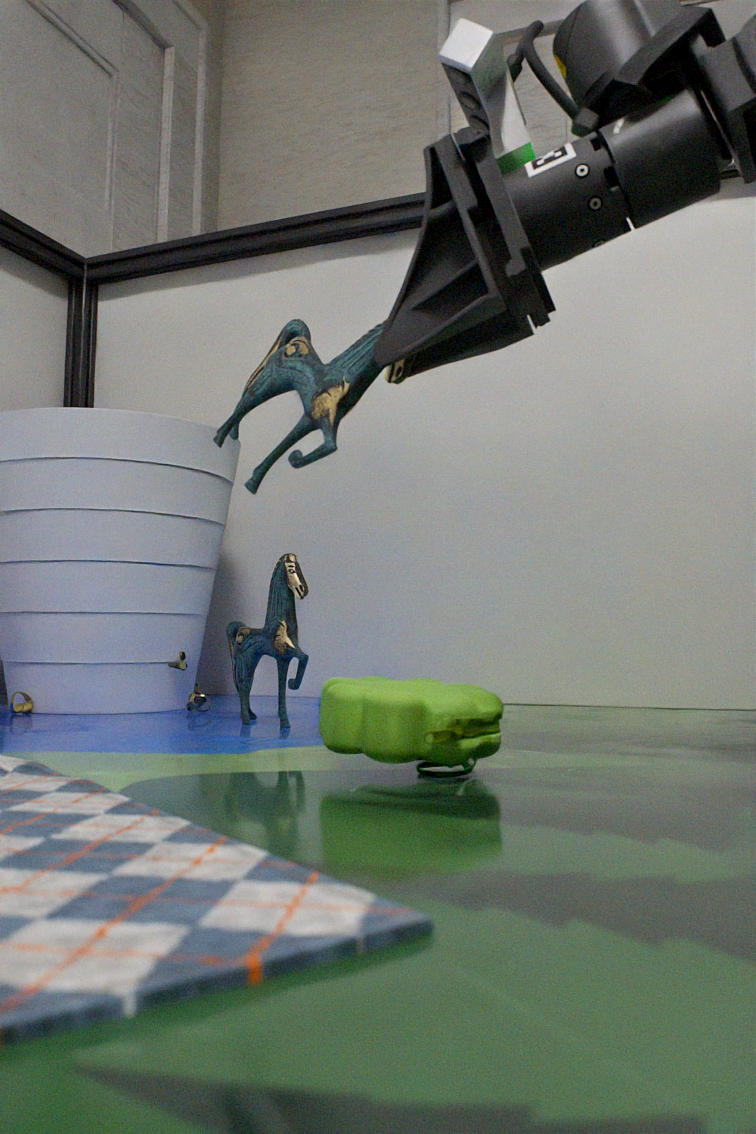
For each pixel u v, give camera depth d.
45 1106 0.141
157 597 0.844
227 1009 0.181
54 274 1.182
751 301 0.906
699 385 0.920
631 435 0.942
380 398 1.053
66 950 0.202
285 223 1.085
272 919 0.227
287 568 0.732
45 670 0.823
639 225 0.472
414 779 0.473
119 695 0.832
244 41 1.745
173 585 0.856
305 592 0.721
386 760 0.451
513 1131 0.136
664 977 0.198
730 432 0.905
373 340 0.511
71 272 1.177
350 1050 0.164
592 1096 0.146
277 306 1.115
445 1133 0.135
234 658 0.780
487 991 0.191
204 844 0.308
